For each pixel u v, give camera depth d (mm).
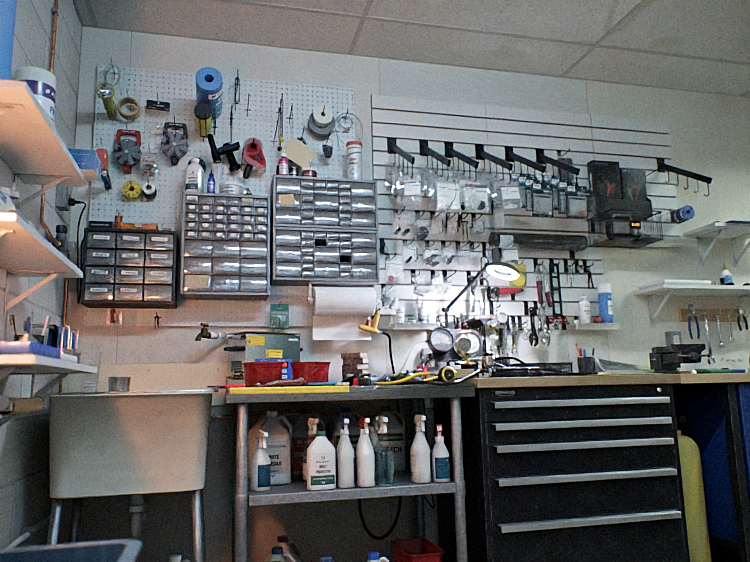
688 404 3058
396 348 3048
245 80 3079
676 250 3535
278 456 2431
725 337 3515
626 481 2555
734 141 3768
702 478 2792
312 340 2956
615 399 2569
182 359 2803
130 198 2832
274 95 3097
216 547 2705
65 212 2701
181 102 2979
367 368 2868
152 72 2990
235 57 3103
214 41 3091
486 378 2454
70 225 2785
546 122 3450
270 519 2777
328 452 2292
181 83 2994
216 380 2807
